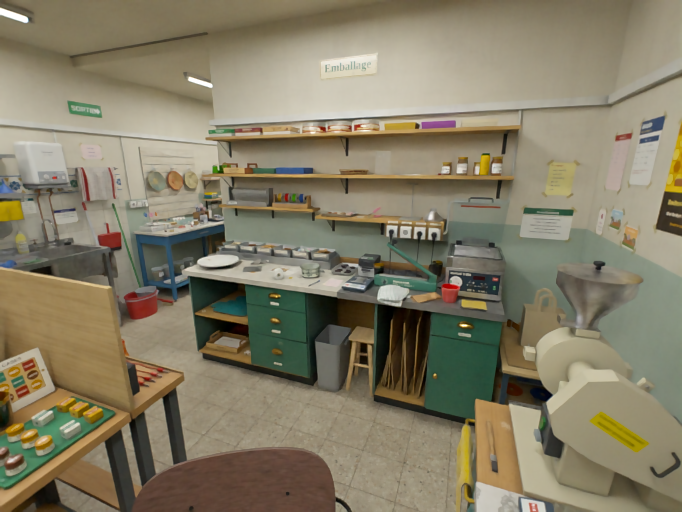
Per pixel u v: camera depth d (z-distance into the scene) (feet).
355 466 6.291
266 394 8.289
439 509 5.500
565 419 2.679
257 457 3.151
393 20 7.490
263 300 8.205
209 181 17.654
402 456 6.513
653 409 2.436
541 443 3.119
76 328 3.752
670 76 4.499
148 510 2.844
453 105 7.376
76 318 3.703
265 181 9.692
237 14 8.064
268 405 7.906
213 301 9.975
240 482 3.124
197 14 8.073
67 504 5.571
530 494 2.948
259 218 10.086
